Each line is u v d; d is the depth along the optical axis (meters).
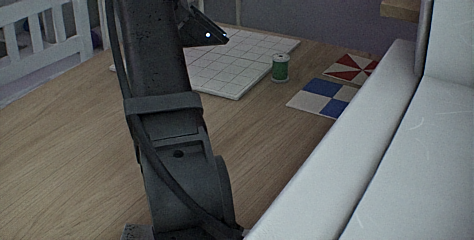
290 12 1.656
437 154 0.237
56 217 0.546
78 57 1.699
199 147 0.393
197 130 0.390
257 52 0.937
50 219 0.543
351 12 1.538
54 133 0.708
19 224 0.532
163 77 0.407
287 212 0.218
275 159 0.648
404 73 0.344
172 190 0.358
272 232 0.207
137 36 0.419
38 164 0.639
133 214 0.555
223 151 0.665
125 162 0.644
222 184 0.381
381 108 0.299
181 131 0.385
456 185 0.215
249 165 0.637
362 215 0.201
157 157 0.363
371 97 0.311
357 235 0.190
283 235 0.206
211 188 0.371
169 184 0.357
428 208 0.202
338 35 1.605
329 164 0.249
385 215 0.200
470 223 0.192
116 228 0.534
